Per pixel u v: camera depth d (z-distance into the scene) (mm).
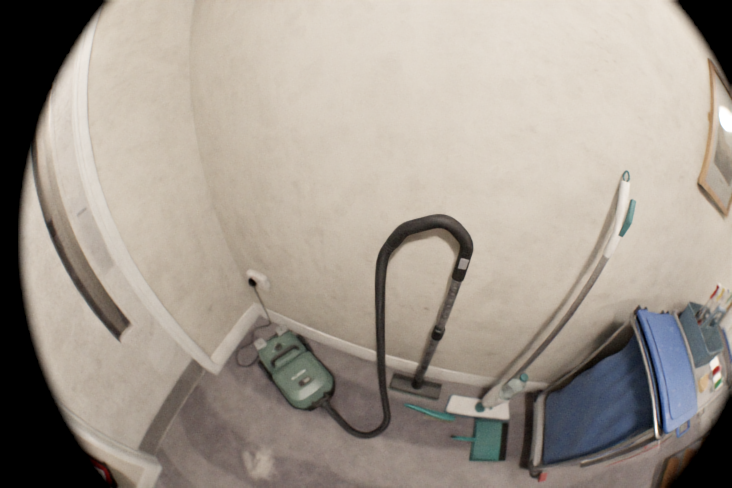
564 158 435
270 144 653
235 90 562
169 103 519
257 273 1114
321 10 375
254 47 461
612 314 615
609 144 363
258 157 696
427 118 495
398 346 1101
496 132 464
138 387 481
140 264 563
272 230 883
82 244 279
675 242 366
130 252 508
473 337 898
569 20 234
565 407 640
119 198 423
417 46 399
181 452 507
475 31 341
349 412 1003
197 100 613
